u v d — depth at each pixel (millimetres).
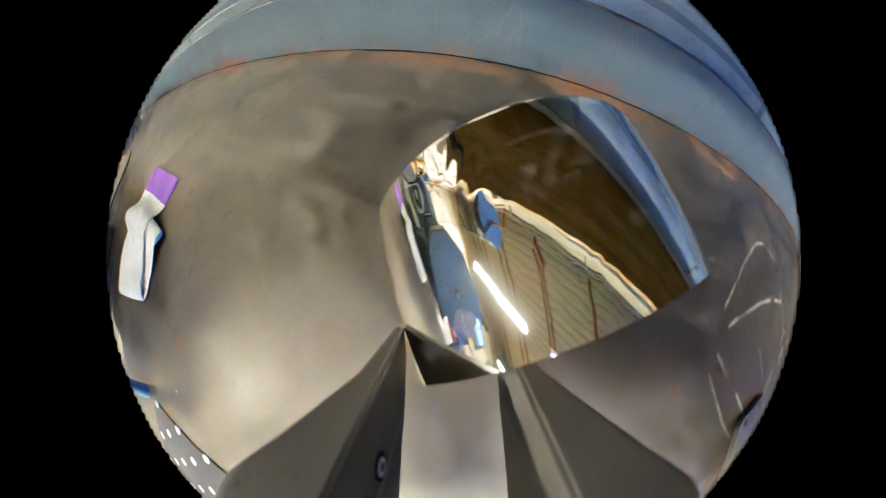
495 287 60
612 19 150
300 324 157
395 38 227
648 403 142
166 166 204
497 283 59
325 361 151
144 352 137
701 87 161
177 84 268
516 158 62
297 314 159
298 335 155
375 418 56
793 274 171
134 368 127
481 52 227
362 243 175
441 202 70
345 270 169
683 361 150
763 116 130
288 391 144
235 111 223
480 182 65
